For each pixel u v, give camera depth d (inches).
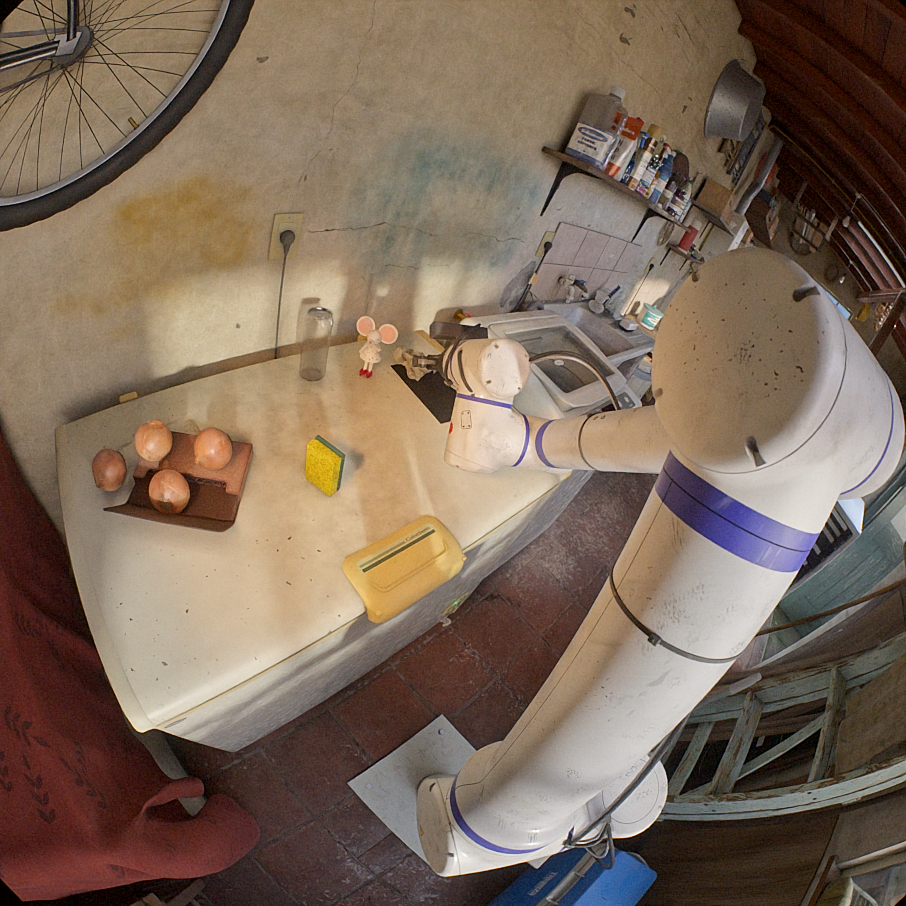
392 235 41.73
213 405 30.54
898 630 28.91
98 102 10.97
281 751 39.64
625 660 8.73
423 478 33.17
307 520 26.82
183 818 18.45
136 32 8.13
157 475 21.13
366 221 38.01
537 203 53.00
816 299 4.68
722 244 115.15
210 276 30.26
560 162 48.79
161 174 20.12
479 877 33.14
